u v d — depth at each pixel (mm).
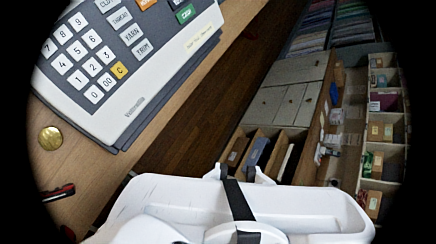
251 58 2174
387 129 1112
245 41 2079
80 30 189
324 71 1659
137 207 114
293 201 131
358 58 1846
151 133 438
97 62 214
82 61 202
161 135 1391
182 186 141
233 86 1961
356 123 1530
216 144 1817
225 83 1870
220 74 1813
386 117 1178
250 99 2194
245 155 1592
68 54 186
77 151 326
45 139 273
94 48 209
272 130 1651
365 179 990
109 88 235
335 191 143
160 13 274
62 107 194
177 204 122
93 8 193
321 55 1861
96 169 352
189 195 132
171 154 1460
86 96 212
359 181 1007
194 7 328
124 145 308
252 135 1951
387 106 1345
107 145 280
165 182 144
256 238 88
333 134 1589
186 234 98
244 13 673
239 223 94
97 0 191
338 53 1943
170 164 1457
